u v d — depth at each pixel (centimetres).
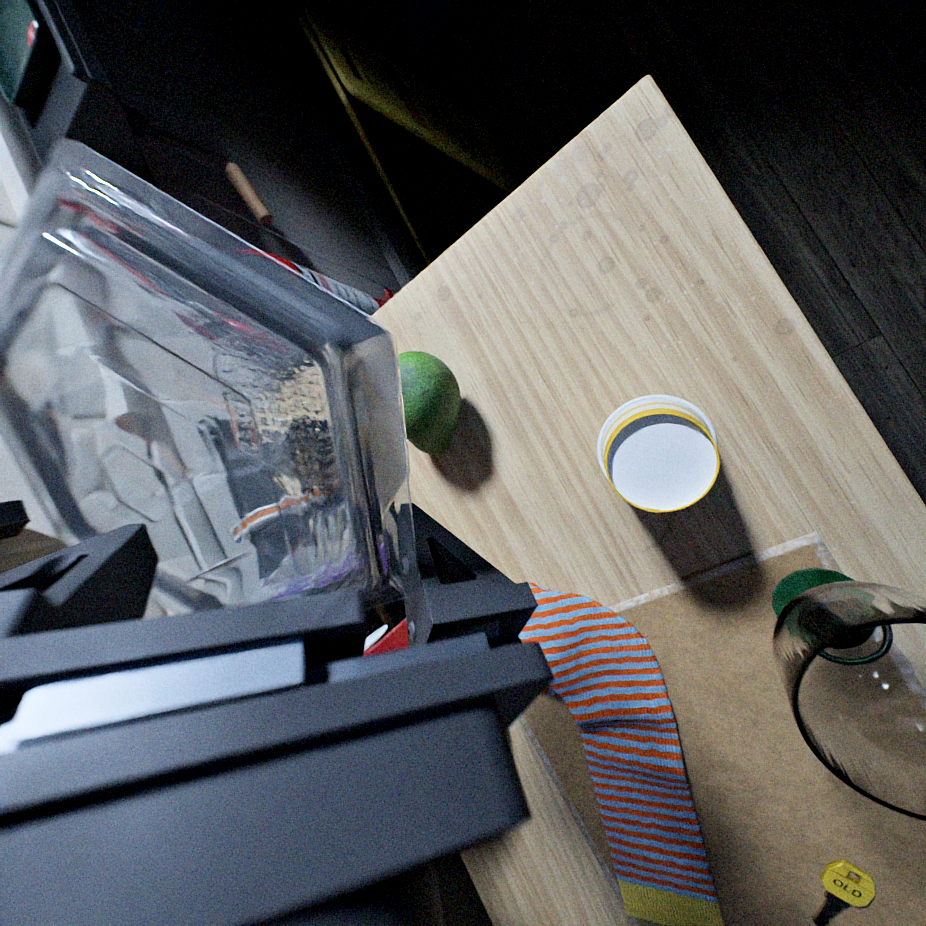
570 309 31.2
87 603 8.5
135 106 59.6
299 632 7.3
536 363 32.8
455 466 37.1
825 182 90.4
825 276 92.3
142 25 71.3
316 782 6.1
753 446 27.2
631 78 103.5
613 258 29.5
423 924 6.2
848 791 27.4
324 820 5.8
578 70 108.4
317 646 7.9
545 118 113.4
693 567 29.7
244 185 63.9
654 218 28.1
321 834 5.7
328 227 95.5
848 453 25.2
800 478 26.4
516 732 37.9
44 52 38.1
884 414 91.0
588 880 36.6
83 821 5.3
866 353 91.0
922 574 24.4
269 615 7.4
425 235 133.3
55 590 8.0
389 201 137.5
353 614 7.7
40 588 8.8
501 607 11.3
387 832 5.8
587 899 36.9
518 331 33.1
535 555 34.9
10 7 40.6
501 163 115.2
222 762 6.0
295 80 126.9
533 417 33.5
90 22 60.3
